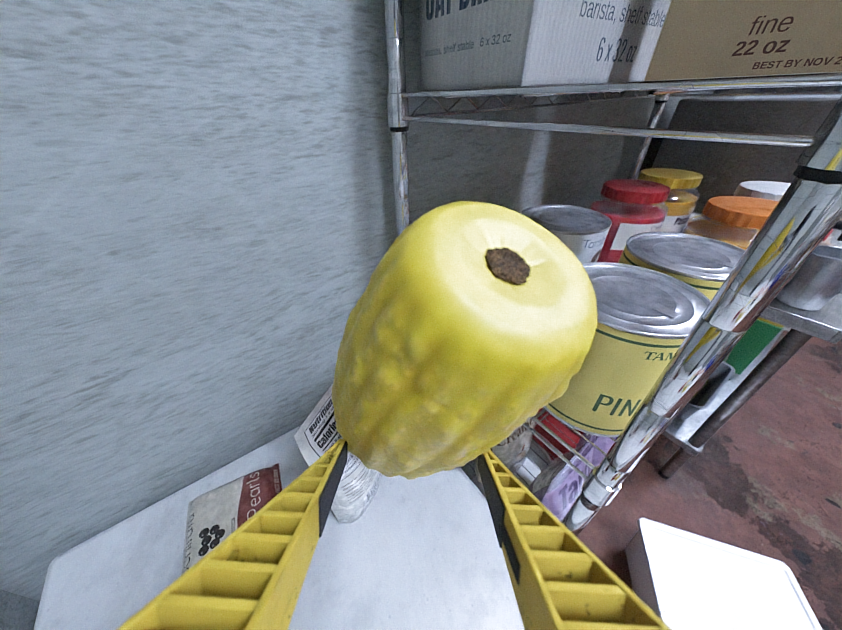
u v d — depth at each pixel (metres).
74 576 0.447
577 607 0.090
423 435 0.116
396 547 0.462
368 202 0.516
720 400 1.335
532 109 0.629
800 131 0.706
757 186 0.612
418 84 0.470
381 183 0.513
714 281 0.377
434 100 0.463
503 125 0.302
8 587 0.475
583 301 0.100
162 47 0.306
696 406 1.178
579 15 0.304
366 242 0.552
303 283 0.518
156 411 0.478
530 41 0.287
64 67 0.278
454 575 0.433
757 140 0.174
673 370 0.247
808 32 0.253
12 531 0.440
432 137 0.527
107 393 0.426
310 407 0.670
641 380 0.331
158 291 0.403
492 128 0.593
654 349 0.305
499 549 0.456
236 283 0.455
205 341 0.470
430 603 0.410
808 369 1.787
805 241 0.168
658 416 0.269
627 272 0.399
